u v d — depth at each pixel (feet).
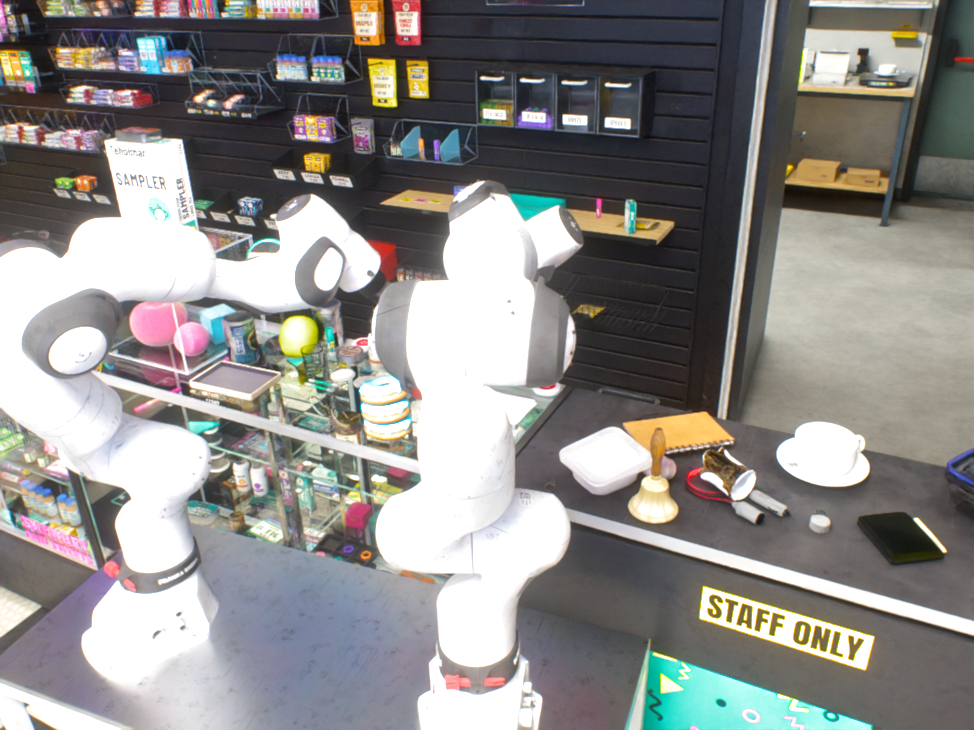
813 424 4.957
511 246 2.997
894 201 20.231
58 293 3.255
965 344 13.220
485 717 3.727
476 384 2.859
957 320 14.034
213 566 5.098
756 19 8.304
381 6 9.981
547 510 3.509
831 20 19.197
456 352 2.806
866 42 19.059
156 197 6.134
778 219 12.403
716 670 4.658
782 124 10.179
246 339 6.202
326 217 4.333
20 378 3.394
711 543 4.337
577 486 4.817
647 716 5.061
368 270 4.568
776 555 4.240
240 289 4.339
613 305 10.378
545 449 5.172
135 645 4.385
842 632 4.170
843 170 19.967
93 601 4.845
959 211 19.411
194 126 12.324
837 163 19.331
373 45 10.387
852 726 4.384
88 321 3.239
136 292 3.517
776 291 15.349
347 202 11.610
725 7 8.430
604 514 4.578
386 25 10.188
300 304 4.282
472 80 10.031
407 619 4.662
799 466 4.885
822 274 16.051
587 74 8.808
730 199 9.180
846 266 16.402
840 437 4.920
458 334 2.789
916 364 12.656
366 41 10.086
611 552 4.647
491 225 3.005
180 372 6.196
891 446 10.672
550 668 4.323
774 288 15.480
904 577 4.068
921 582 4.034
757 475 4.868
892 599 3.935
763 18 8.287
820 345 13.316
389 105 10.475
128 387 6.091
